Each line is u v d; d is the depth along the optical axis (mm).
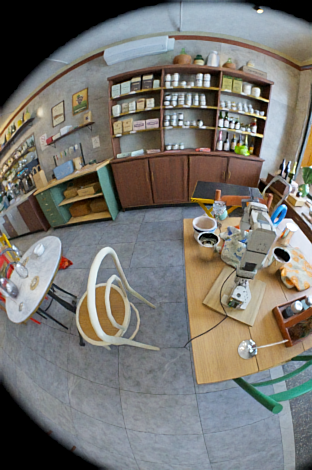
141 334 923
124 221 1916
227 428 397
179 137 1702
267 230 280
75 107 765
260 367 286
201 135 1723
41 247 466
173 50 539
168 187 1917
